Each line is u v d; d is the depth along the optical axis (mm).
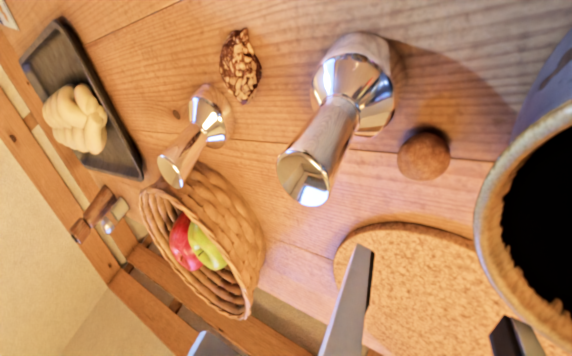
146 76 425
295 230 382
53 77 696
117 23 403
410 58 196
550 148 148
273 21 248
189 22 312
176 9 315
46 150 1403
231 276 543
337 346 97
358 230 304
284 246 419
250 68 276
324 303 429
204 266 580
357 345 99
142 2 346
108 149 707
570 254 142
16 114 1278
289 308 1087
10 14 660
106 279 1648
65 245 1524
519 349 108
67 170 1473
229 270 554
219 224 395
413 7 181
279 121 302
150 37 371
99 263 1609
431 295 278
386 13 192
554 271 140
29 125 1333
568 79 107
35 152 1343
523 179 141
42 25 580
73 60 565
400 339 342
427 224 252
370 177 265
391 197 261
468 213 224
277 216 392
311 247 378
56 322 1558
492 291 235
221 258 424
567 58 114
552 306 136
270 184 366
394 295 311
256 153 353
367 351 890
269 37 258
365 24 203
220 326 1147
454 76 185
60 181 1426
